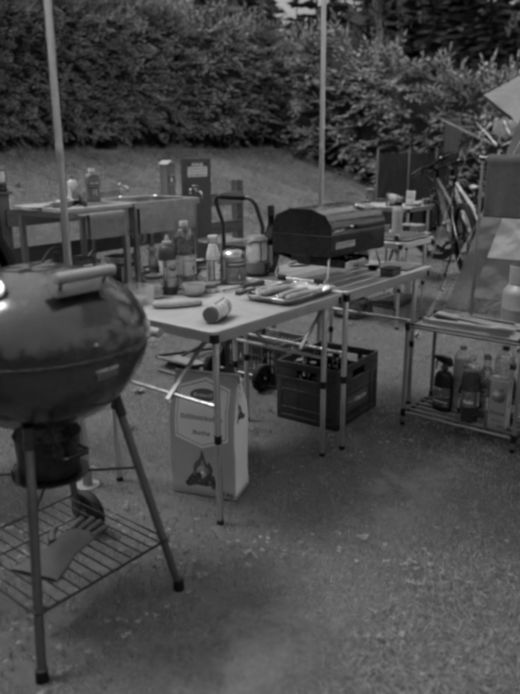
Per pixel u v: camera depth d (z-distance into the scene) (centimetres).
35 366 151.0
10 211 514.5
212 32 1298.3
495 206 473.9
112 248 595.8
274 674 169.5
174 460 256.8
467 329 294.9
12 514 245.2
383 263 333.9
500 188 468.6
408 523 237.7
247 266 305.0
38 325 152.3
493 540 226.8
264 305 249.8
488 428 300.7
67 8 1038.6
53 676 169.2
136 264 530.1
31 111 1005.1
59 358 152.6
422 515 242.8
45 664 167.3
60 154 230.9
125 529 235.3
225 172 1100.8
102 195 564.1
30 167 883.9
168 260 264.3
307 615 191.2
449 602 196.1
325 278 300.3
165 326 228.6
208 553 221.0
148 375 395.0
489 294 535.3
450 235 713.0
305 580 206.8
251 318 231.0
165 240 264.6
